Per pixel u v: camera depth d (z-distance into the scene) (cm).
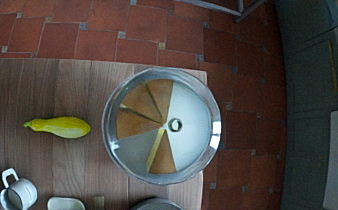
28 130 55.6
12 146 53.7
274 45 193.2
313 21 142.5
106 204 58.9
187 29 172.0
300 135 160.6
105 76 62.8
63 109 59.0
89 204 57.7
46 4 146.7
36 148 55.7
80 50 150.7
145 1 166.4
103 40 155.4
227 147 169.3
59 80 59.4
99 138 60.6
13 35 137.9
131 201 60.7
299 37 162.7
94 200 58.2
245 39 184.7
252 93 180.0
